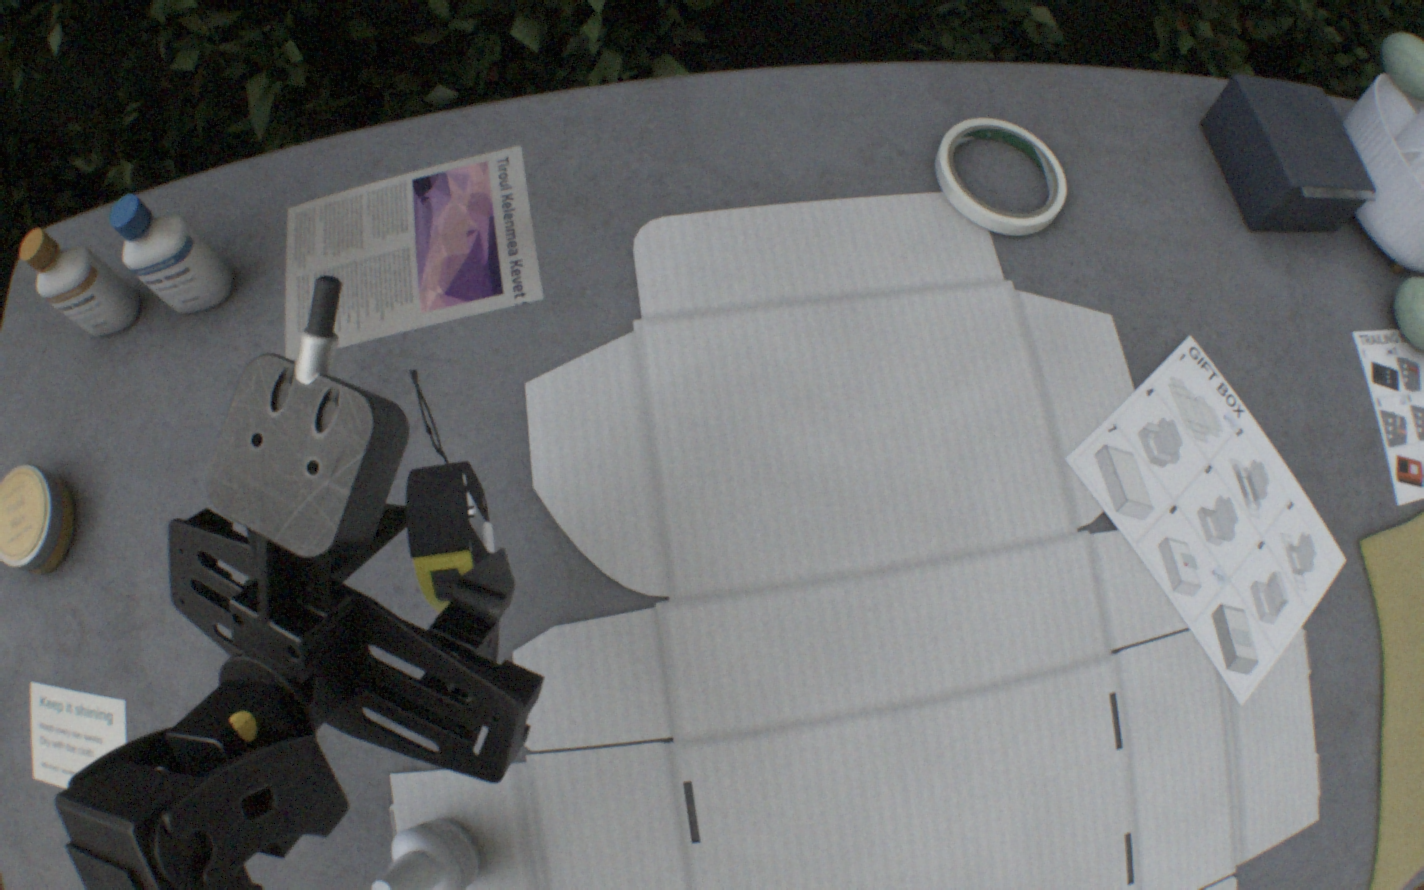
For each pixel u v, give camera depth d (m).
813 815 0.423
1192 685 0.437
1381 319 0.520
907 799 0.425
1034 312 0.514
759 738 0.437
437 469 0.366
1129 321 0.515
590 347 0.510
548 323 0.516
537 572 0.469
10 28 0.539
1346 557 0.460
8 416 0.503
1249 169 0.519
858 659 0.450
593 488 0.481
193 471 0.488
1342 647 0.441
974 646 0.450
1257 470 0.478
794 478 0.482
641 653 0.452
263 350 0.514
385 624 0.254
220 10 0.659
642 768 0.433
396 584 0.467
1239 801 0.411
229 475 0.206
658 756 0.435
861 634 0.454
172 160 0.827
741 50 0.930
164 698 0.442
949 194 0.534
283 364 0.208
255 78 0.658
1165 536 0.466
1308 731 0.421
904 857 0.414
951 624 0.455
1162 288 0.524
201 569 0.268
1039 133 0.563
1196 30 0.745
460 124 0.566
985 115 0.567
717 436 0.490
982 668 0.446
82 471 0.488
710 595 0.462
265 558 0.209
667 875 0.414
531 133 0.562
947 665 0.447
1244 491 0.474
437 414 0.498
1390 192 0.475
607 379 0.501
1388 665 0.428
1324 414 0.494
